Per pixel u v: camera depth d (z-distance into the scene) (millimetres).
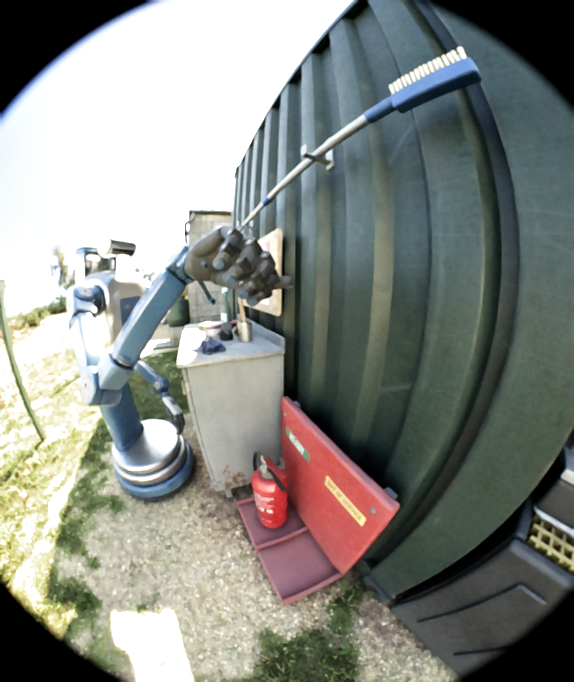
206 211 2965
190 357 769
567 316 107
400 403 479
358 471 465
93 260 681
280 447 1052
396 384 489
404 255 413
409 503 395
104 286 632
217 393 811
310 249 694
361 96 289
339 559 534
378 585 427
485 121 115
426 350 362
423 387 374
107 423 853
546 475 173
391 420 508
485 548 205
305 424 684
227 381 819
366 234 455
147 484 849
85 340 432
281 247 818
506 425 201
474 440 262
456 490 272
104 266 774
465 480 258
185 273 384
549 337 137
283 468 755
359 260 496
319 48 284
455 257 271
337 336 694
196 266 349
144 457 917
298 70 445
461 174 201
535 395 158
